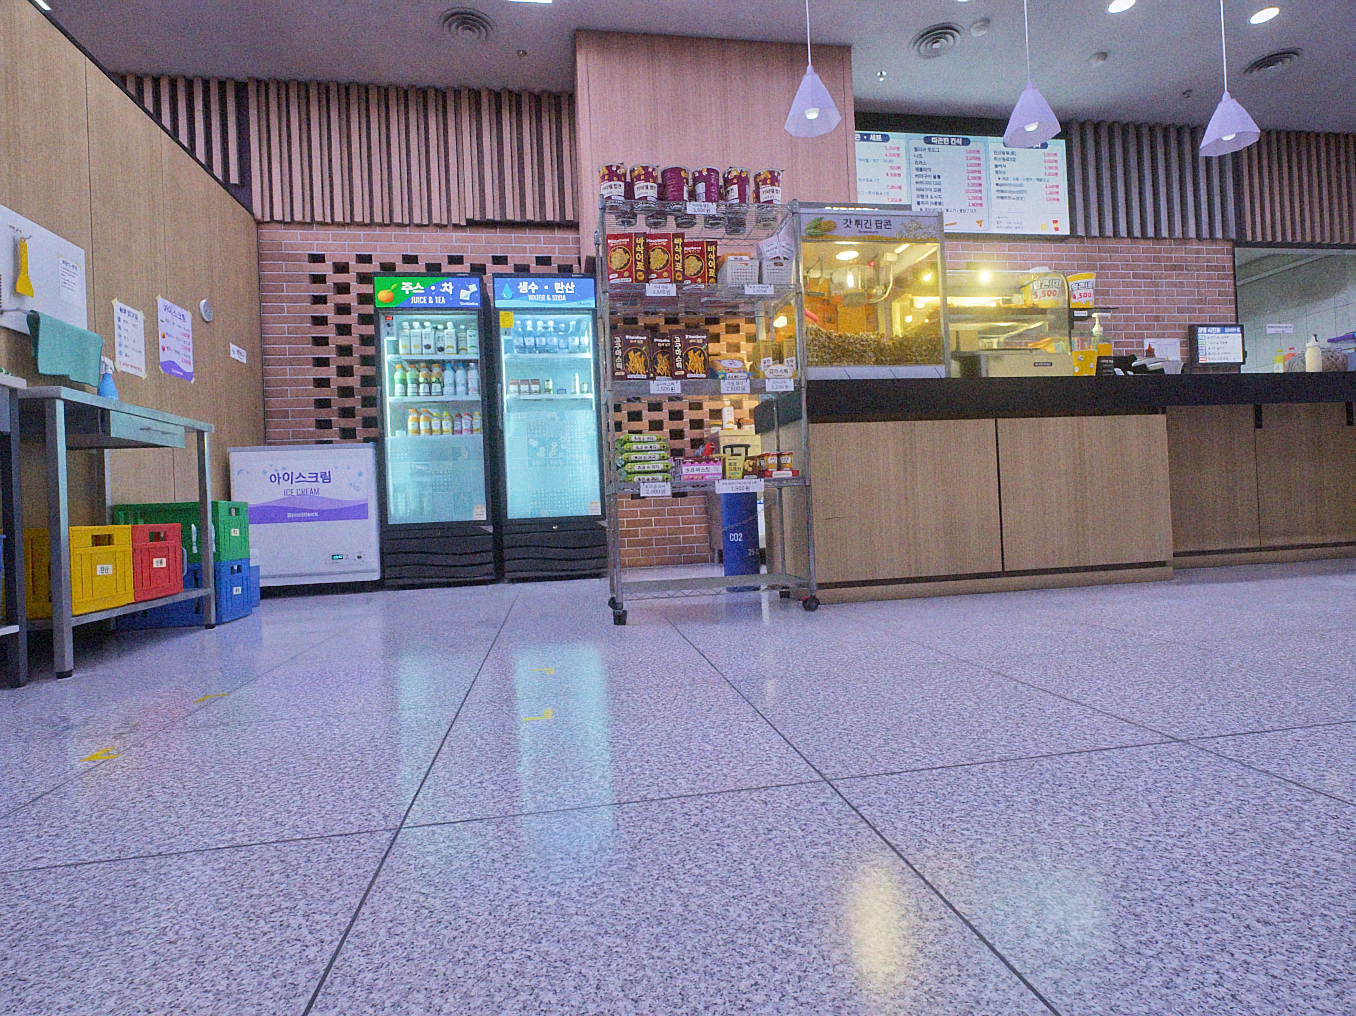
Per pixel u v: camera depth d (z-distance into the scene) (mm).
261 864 853
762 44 4298
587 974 624
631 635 2276
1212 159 5559
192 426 2716
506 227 4721
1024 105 3245
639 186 2586
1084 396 2927
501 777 1100
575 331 4292
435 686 1709
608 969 630
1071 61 4643
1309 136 5727
